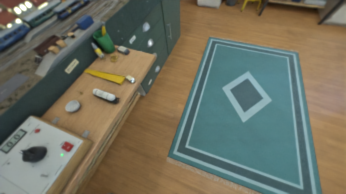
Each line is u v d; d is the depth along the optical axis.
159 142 1.120
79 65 0.513
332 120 1.162
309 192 0.906
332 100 1.261
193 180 0.971
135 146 1.111
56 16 0.582
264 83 1.385
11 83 0.413
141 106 1.304
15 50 0.498
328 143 1.067
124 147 1.110
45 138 0.355
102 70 0.537
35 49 0.438
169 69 1.542
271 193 0.911
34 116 0.398
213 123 1.183
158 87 1.415
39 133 0.363
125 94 0.473
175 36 1.561
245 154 1.043
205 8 2.216
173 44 1.581
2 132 0.362
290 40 1.724
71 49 0.476
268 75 1.437
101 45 0.546
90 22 0.523
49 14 0.570
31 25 0.533
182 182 0.967
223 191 0.931
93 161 0.899
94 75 0.520
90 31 0.523
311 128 1.133
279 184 0.936
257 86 1.369
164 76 1.490
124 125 1.209
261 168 0.990
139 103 1.322
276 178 0.955
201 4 2.184
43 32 0.538
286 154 1.032
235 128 1.152
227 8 2.190
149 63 0.549
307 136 1.096
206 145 1.089
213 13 2.127
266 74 1.445
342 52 1.579
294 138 1.091
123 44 0.755
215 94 1.338
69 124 0.422
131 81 0.488
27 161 0.305
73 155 0.333
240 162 1.016
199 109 1.259
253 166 0.999
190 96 1.337
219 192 0.929
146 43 0.990
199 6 2.257
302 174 0.961
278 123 1.161
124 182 0.981
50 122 0.413
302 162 1.000
